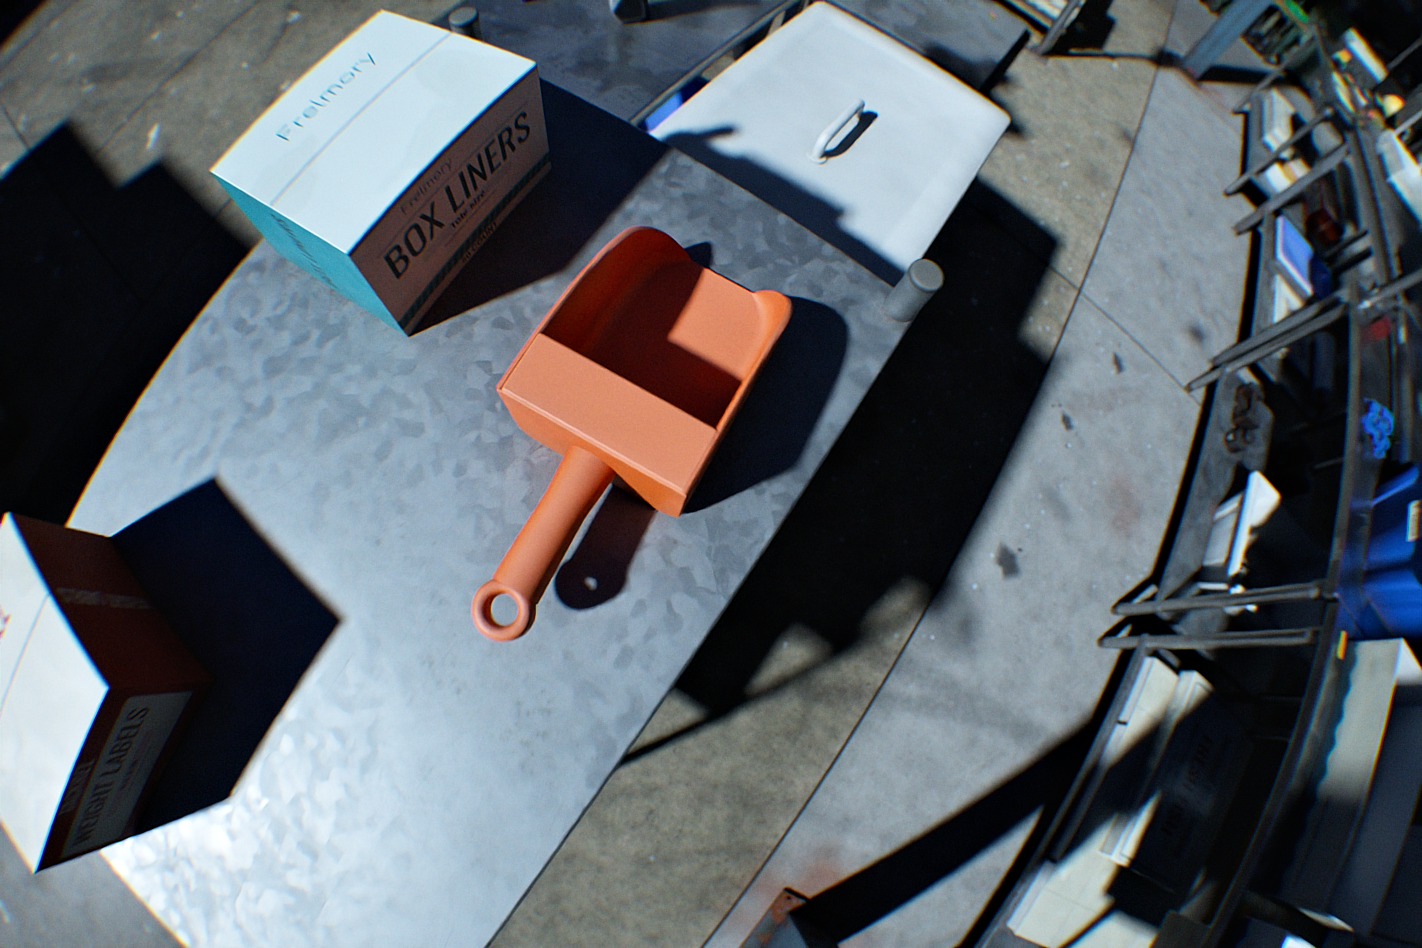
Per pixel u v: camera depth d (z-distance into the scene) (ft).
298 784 1.317
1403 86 7.355
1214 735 4.445
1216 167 7.902
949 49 6.827
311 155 1.212
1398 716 2.739
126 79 5.306
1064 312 6.418
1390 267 3.853
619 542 1.596
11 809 0.726
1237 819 5.488
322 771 1.340
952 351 6.037
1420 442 3.165
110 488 1.361
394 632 1.456
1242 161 8.196
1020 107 7.155
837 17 3.358
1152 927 4.171
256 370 1.525
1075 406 6.162
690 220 1.826
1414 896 4.120
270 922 1.197
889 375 5.861
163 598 1.340
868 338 1.829
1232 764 4.419
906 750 5.142
